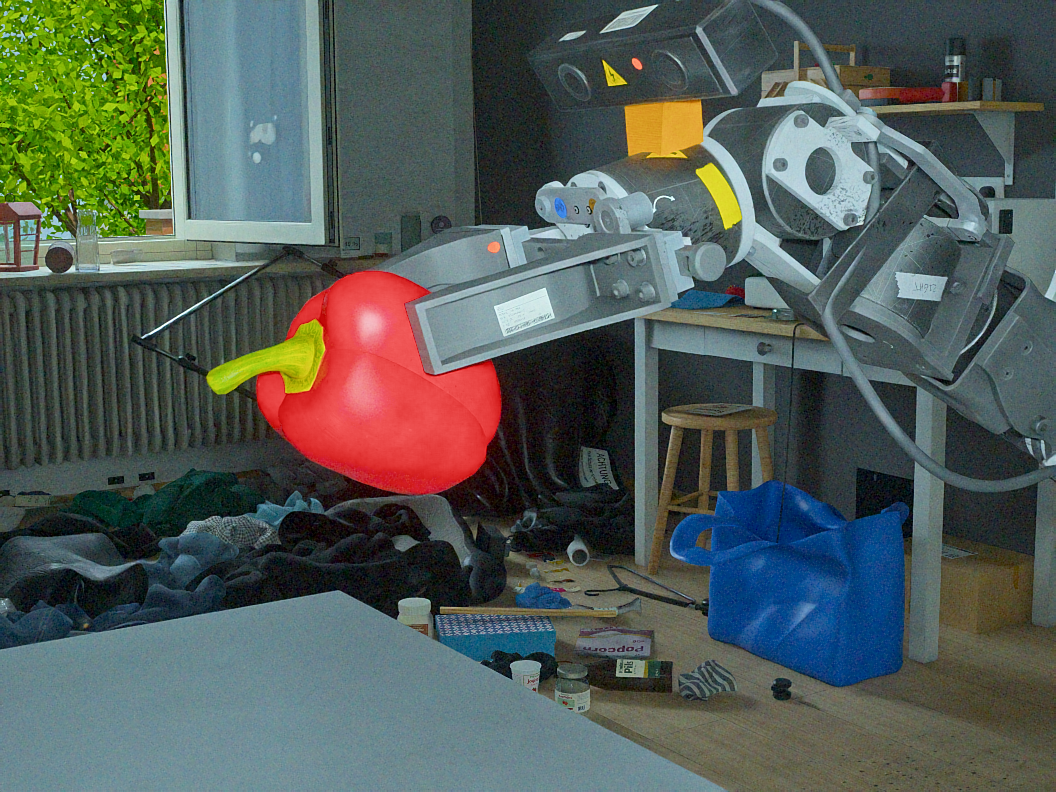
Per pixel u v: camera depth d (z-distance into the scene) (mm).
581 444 4695
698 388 4747
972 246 675
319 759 832
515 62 5464
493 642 3361
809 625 3237
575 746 848
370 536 4068
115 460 5274
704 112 4598
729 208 571
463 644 3353
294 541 4014
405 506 4231
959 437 3861
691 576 4058
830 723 2958
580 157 5174
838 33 4089
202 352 5282
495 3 5542
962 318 660
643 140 582
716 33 518
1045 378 676
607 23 586
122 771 816
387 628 1074
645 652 3375
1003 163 3660
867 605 3192
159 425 5167
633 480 5060
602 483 4664
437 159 5859
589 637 3498
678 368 4824
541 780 800
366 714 902
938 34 3793
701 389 4735
